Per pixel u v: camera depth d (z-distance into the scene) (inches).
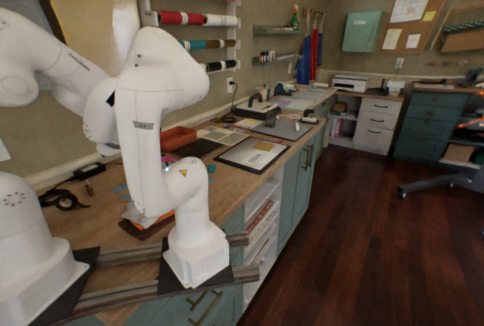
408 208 94.37
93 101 19.92
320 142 120.00
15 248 20.55
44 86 36.92
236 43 70.43
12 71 18.26
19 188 19.58
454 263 74.05
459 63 119.67
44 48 19.41
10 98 18.33
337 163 125.36
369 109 128.07
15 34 18.34
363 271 69.48
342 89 132.79
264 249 60.25
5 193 18.99
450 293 66.35
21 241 20.58
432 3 118.92
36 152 39.59
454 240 81.54
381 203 96.75
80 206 35.63
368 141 133.73
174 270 24.79
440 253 76.54
